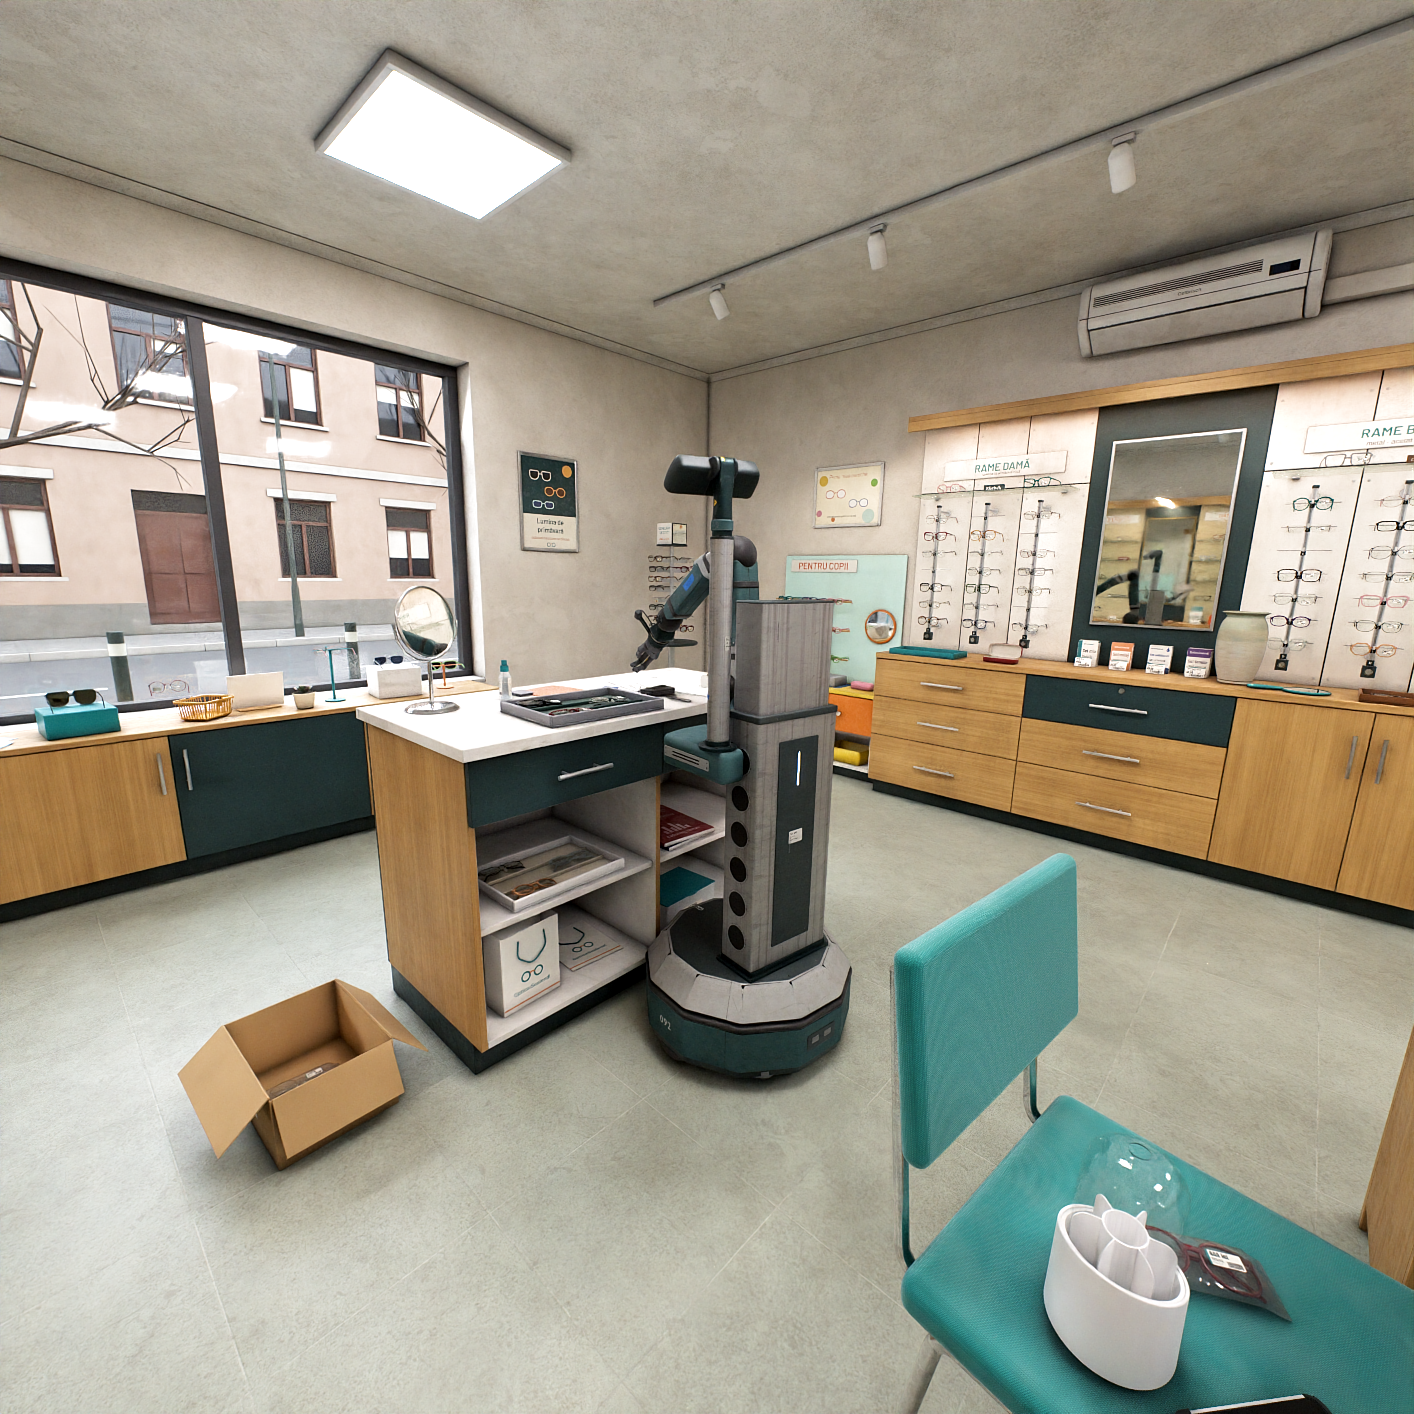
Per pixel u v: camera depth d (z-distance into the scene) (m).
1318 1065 1.708
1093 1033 1.820
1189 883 2.738
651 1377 1.020
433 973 1.717
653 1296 1.136
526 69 1.839
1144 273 2.797
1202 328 2.753
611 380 4.109
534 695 1.991
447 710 1.735
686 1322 1.097
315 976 2.011
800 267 3.010
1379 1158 1.232
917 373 3.702
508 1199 1.308
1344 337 2.551
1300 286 2.474
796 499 4.360
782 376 4.301
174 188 2.444
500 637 3.818
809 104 1.959
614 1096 1.573
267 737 2.724
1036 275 3.039
